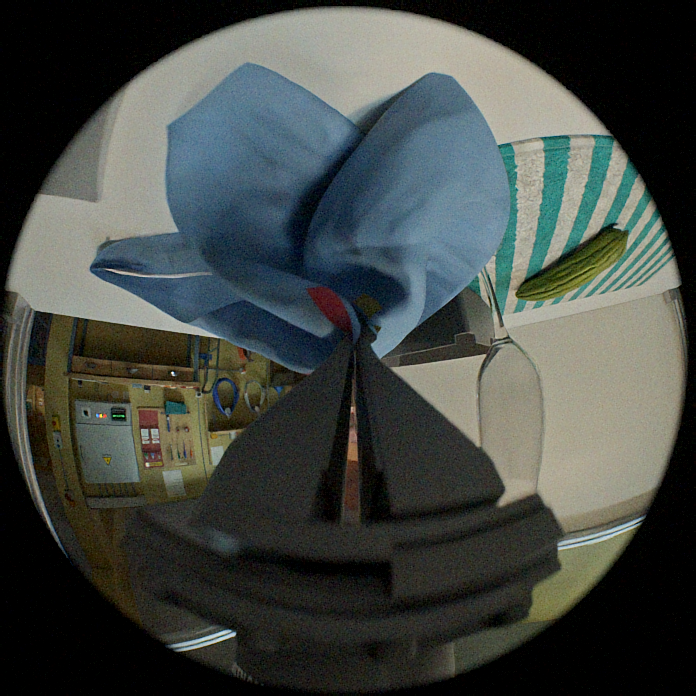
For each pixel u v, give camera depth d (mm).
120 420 1100
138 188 62
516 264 177
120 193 57
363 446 56
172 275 162
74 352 868
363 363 65
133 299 180
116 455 982
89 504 580
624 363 231
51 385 571
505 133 50
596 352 306
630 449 164
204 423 1920
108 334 1201
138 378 1184
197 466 1718
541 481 360
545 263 164
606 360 280
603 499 184
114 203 61
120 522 1254
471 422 538
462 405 563
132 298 177
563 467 324
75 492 491
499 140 56
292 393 51
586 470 267
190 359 1874
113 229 79
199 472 1714
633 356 206
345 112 57
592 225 81
